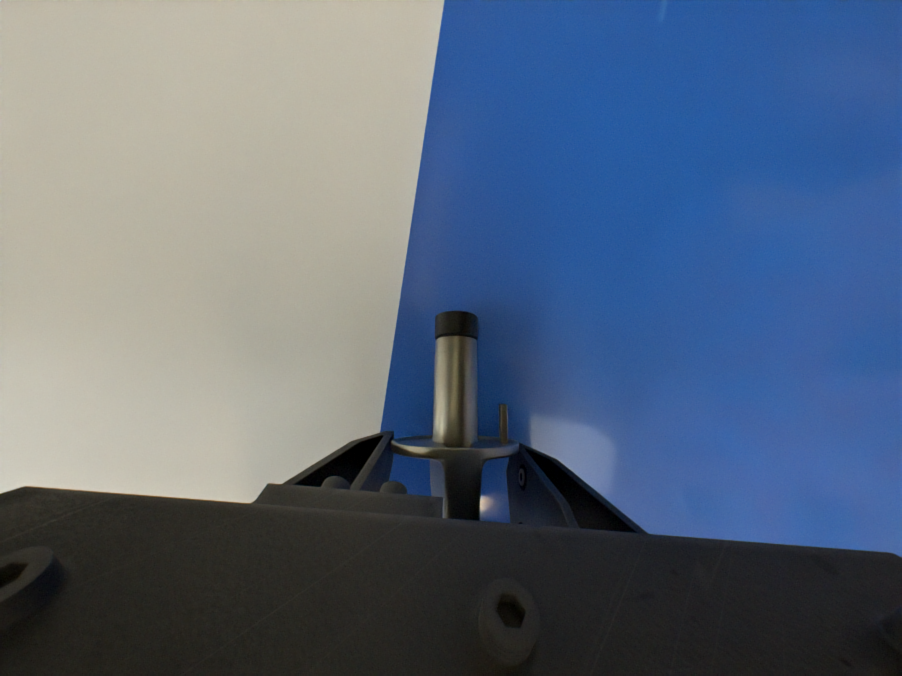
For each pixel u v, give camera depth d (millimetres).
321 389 111
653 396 121
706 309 120
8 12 91
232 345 106
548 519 65
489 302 111
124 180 98
